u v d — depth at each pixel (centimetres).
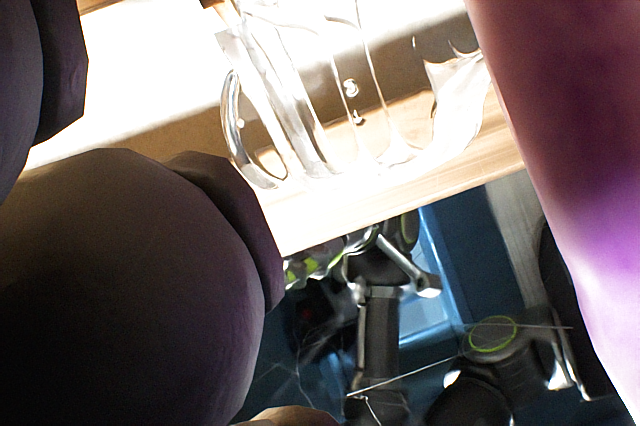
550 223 7.5
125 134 48.4
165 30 16.3
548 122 6.8
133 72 48.2
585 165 6.9
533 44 6.7
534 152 7.0
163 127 48.5
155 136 48.5
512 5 6.7
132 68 48.2
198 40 48.2
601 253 7.2
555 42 6.6
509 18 6.7
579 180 6.9
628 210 6.8
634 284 7.2
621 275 7.2
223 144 48.7
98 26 13.6
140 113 48.4
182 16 15.5
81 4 12.1
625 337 7.5
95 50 15.6
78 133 48.3
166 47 18.4
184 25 16.5
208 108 48.5
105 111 48.3
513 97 6.9
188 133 48.6
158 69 48.3
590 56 6.5
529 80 6.8
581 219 7.1
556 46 6.6
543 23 6.6
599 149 6.8
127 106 48.3
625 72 6.4
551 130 6.9
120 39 15.5
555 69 6.7
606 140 6.7
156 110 48.4
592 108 6.7
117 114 48.3
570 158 6.9
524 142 7.1
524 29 6.7
